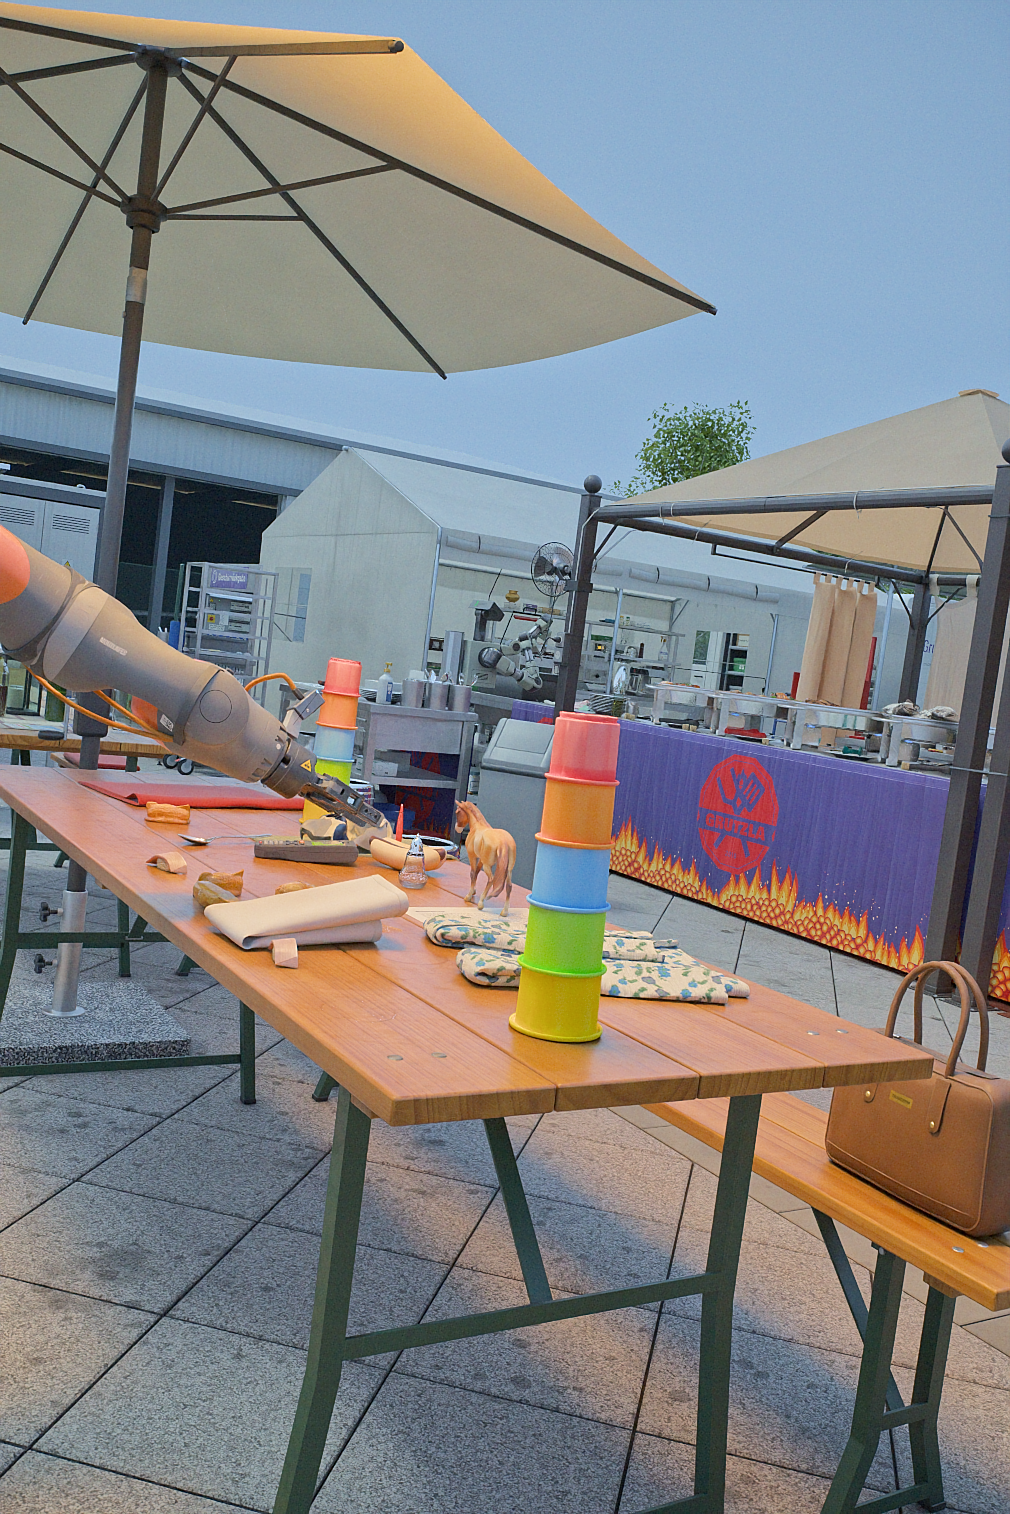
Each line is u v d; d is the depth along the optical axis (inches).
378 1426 77.92
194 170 149.60
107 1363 80.95
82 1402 76.66
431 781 258.90
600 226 112.41
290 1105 128.45
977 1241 68.92
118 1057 132.78
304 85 114.51
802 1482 77.65
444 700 258.17
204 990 165.20
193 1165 111.54
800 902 245.31
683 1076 52.38
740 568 519.04
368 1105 47.26
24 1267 91.19
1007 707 204.93
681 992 64.02
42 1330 83.67
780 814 251.46
